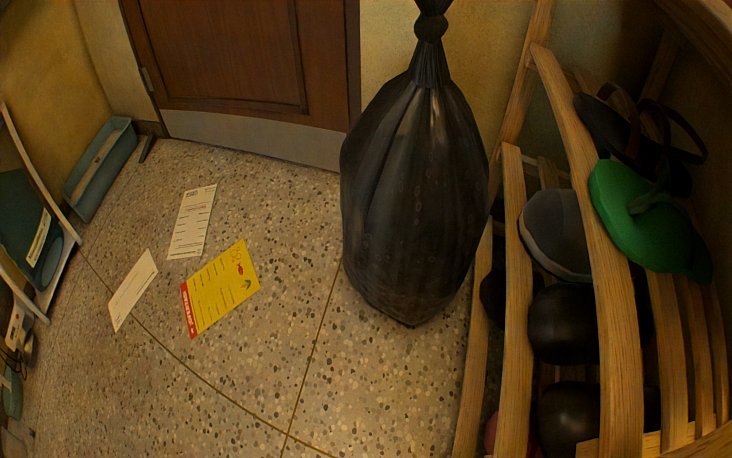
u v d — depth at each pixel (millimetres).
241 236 675
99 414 386
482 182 357
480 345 470
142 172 823
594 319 242
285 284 611
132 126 934
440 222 339
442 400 486
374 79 545
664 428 82
